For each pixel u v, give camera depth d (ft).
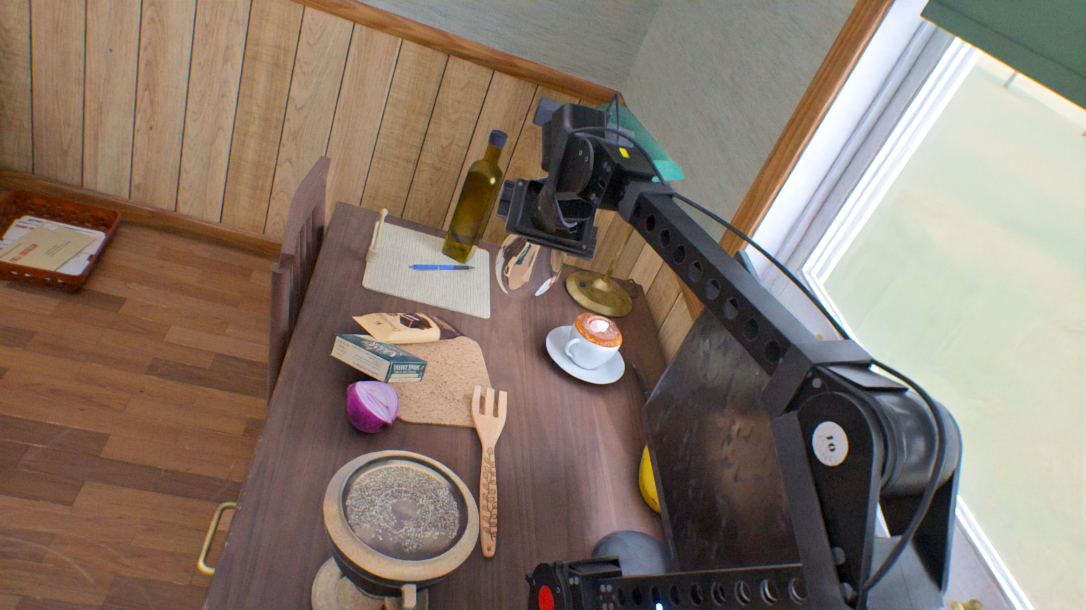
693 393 3.192
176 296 7.216
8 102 7.078
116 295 6.949
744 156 4.572
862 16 3.673
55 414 5.737
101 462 5.555
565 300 4.898
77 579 4.841
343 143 7.535
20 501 5.112
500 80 7.266
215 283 7.559
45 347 6.199
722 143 4.913
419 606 2.766
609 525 3.467
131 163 7.517
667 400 3.423
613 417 4.109
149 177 7.611
